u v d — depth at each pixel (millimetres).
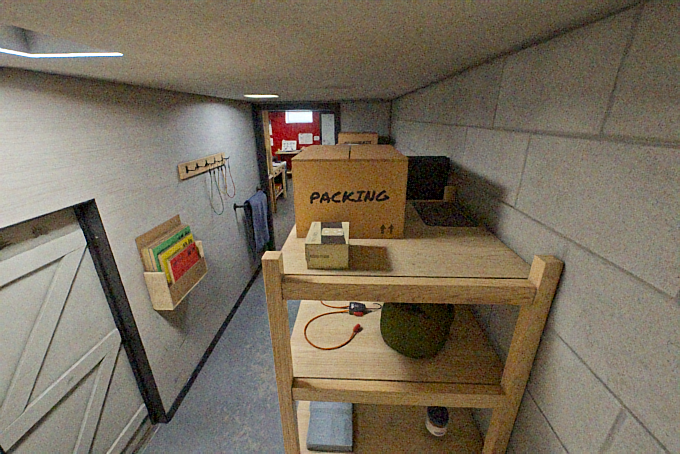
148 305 1621
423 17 503
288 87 1689
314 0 424
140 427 1698
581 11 481
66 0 415
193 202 2072
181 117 1920
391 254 740
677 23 377
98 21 507
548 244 622
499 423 745
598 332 494
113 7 443
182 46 691
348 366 799
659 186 398
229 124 2667
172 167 1828
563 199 578
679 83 374
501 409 735
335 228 732
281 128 8663
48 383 1180
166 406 1786
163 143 1739
